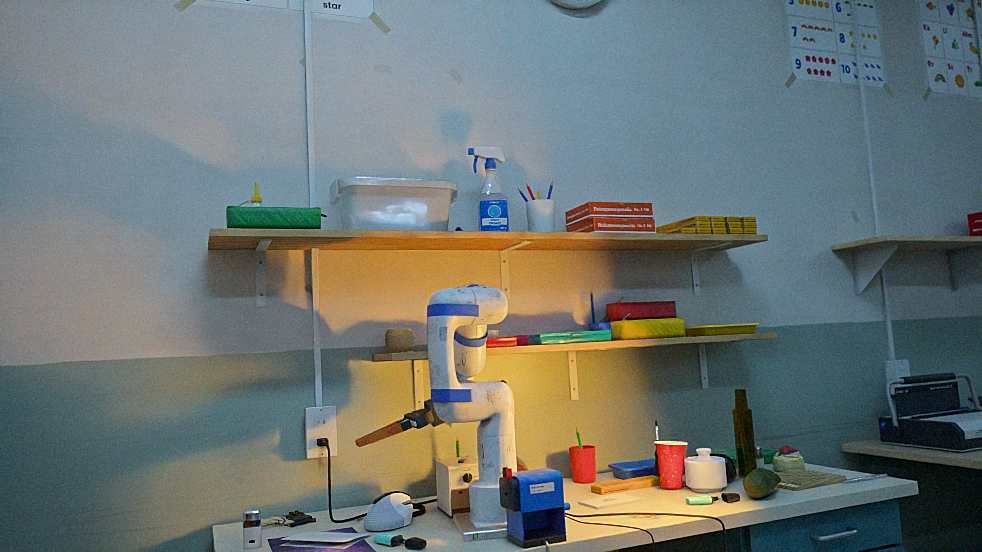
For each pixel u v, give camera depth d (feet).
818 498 5.203
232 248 5.679
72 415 5.201
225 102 5.864
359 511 5.614
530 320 6.672
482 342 5.238
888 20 9.036
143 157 5.582
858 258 8.249
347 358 5.994
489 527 4.661
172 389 5.468
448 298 4.815
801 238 8.057
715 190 7.675
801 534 5.263
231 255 5.743
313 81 6.161
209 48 5.867
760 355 7.643
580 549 4.443
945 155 9.145
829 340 8.036
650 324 6.453
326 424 5.733
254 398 5.682
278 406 5.743
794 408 7.733
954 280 8.887
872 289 8.381
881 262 7.974
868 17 8.897
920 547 8.189
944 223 8.987
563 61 7.141
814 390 7.868
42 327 5.195
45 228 5.275
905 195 8.779
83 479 5.180
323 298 5.978
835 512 5.408
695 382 7.288
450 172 6.542
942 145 9.145
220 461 5.536
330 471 5.405
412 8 6.591
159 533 5.322
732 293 7.599
